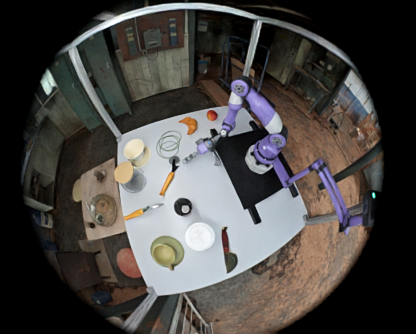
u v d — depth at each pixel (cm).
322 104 189.3
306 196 123.2
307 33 12.7
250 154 55.2
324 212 110.6
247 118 78.3
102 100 152.8
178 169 59.9
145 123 167.1
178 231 47.1
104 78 100.0
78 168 129.6
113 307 27.0
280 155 61.5
